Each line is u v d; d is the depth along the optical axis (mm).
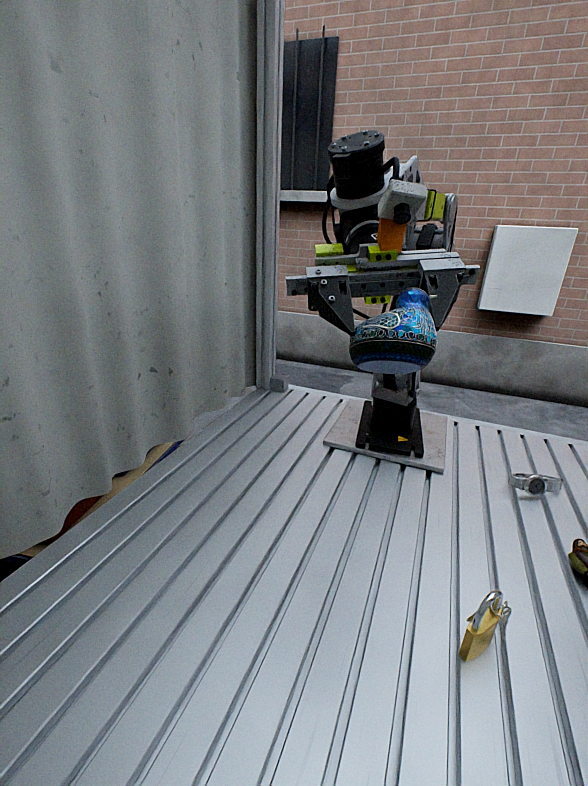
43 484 481
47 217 439
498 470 702
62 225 450
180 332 684
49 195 433
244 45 741
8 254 409
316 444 758
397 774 303
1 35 373
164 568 469
